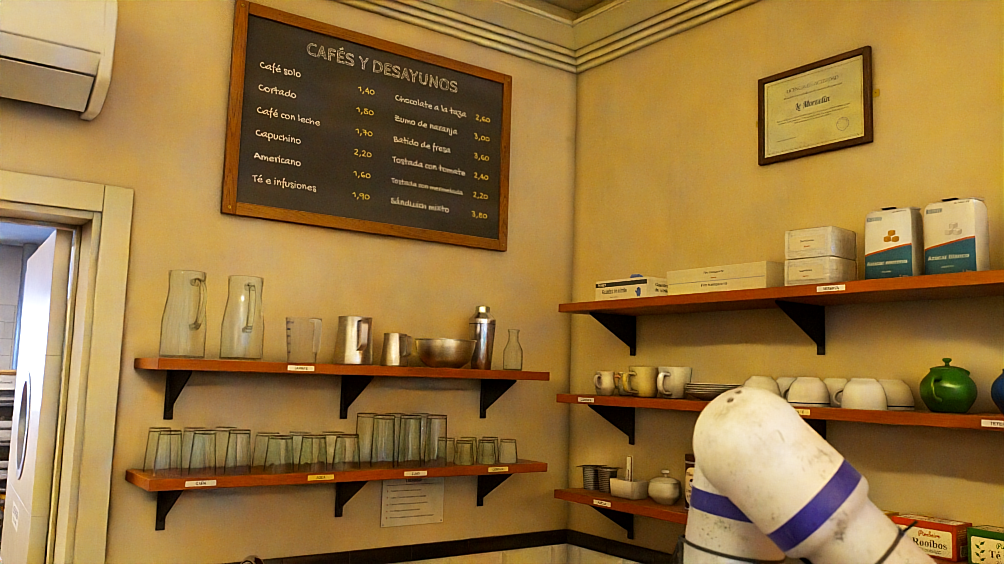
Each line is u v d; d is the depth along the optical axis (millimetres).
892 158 2071
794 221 2278
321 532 2380
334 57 2497
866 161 2126
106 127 2129
